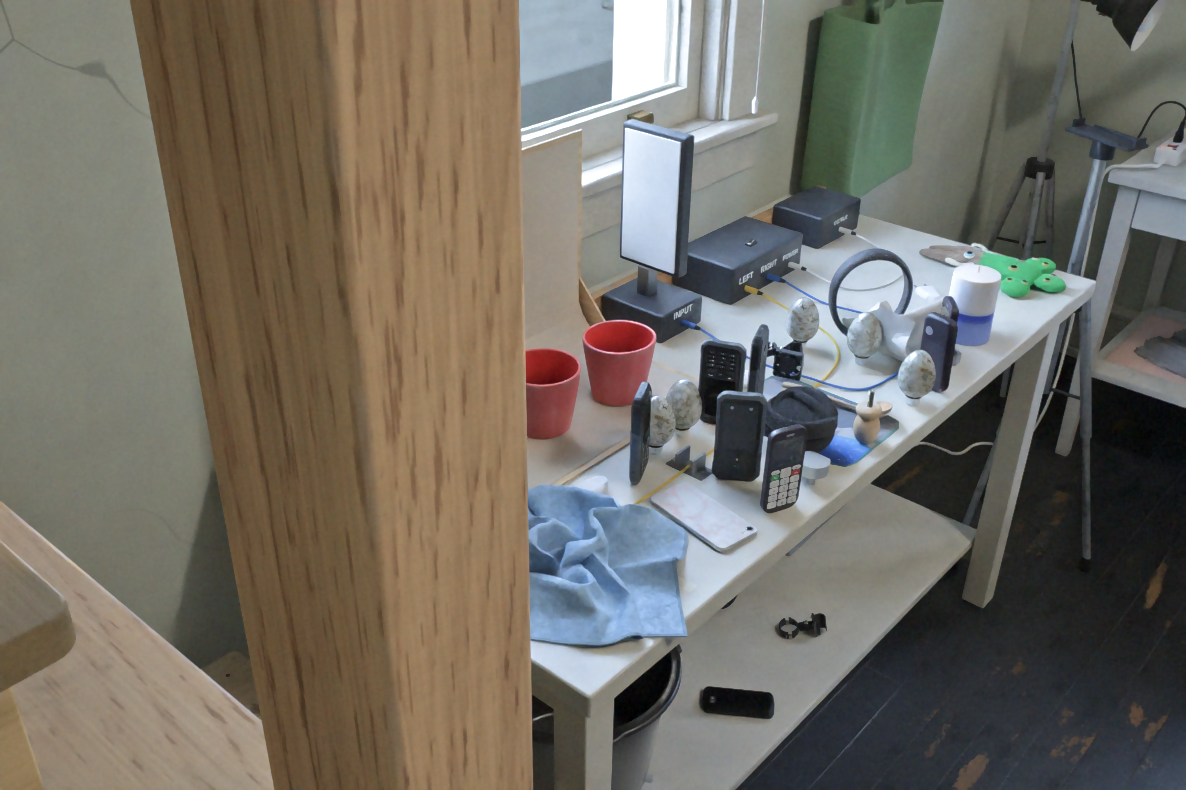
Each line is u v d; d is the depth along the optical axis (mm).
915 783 2028
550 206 1723
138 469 1483
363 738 187
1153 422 3097
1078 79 3138
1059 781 2036
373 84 133
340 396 151
